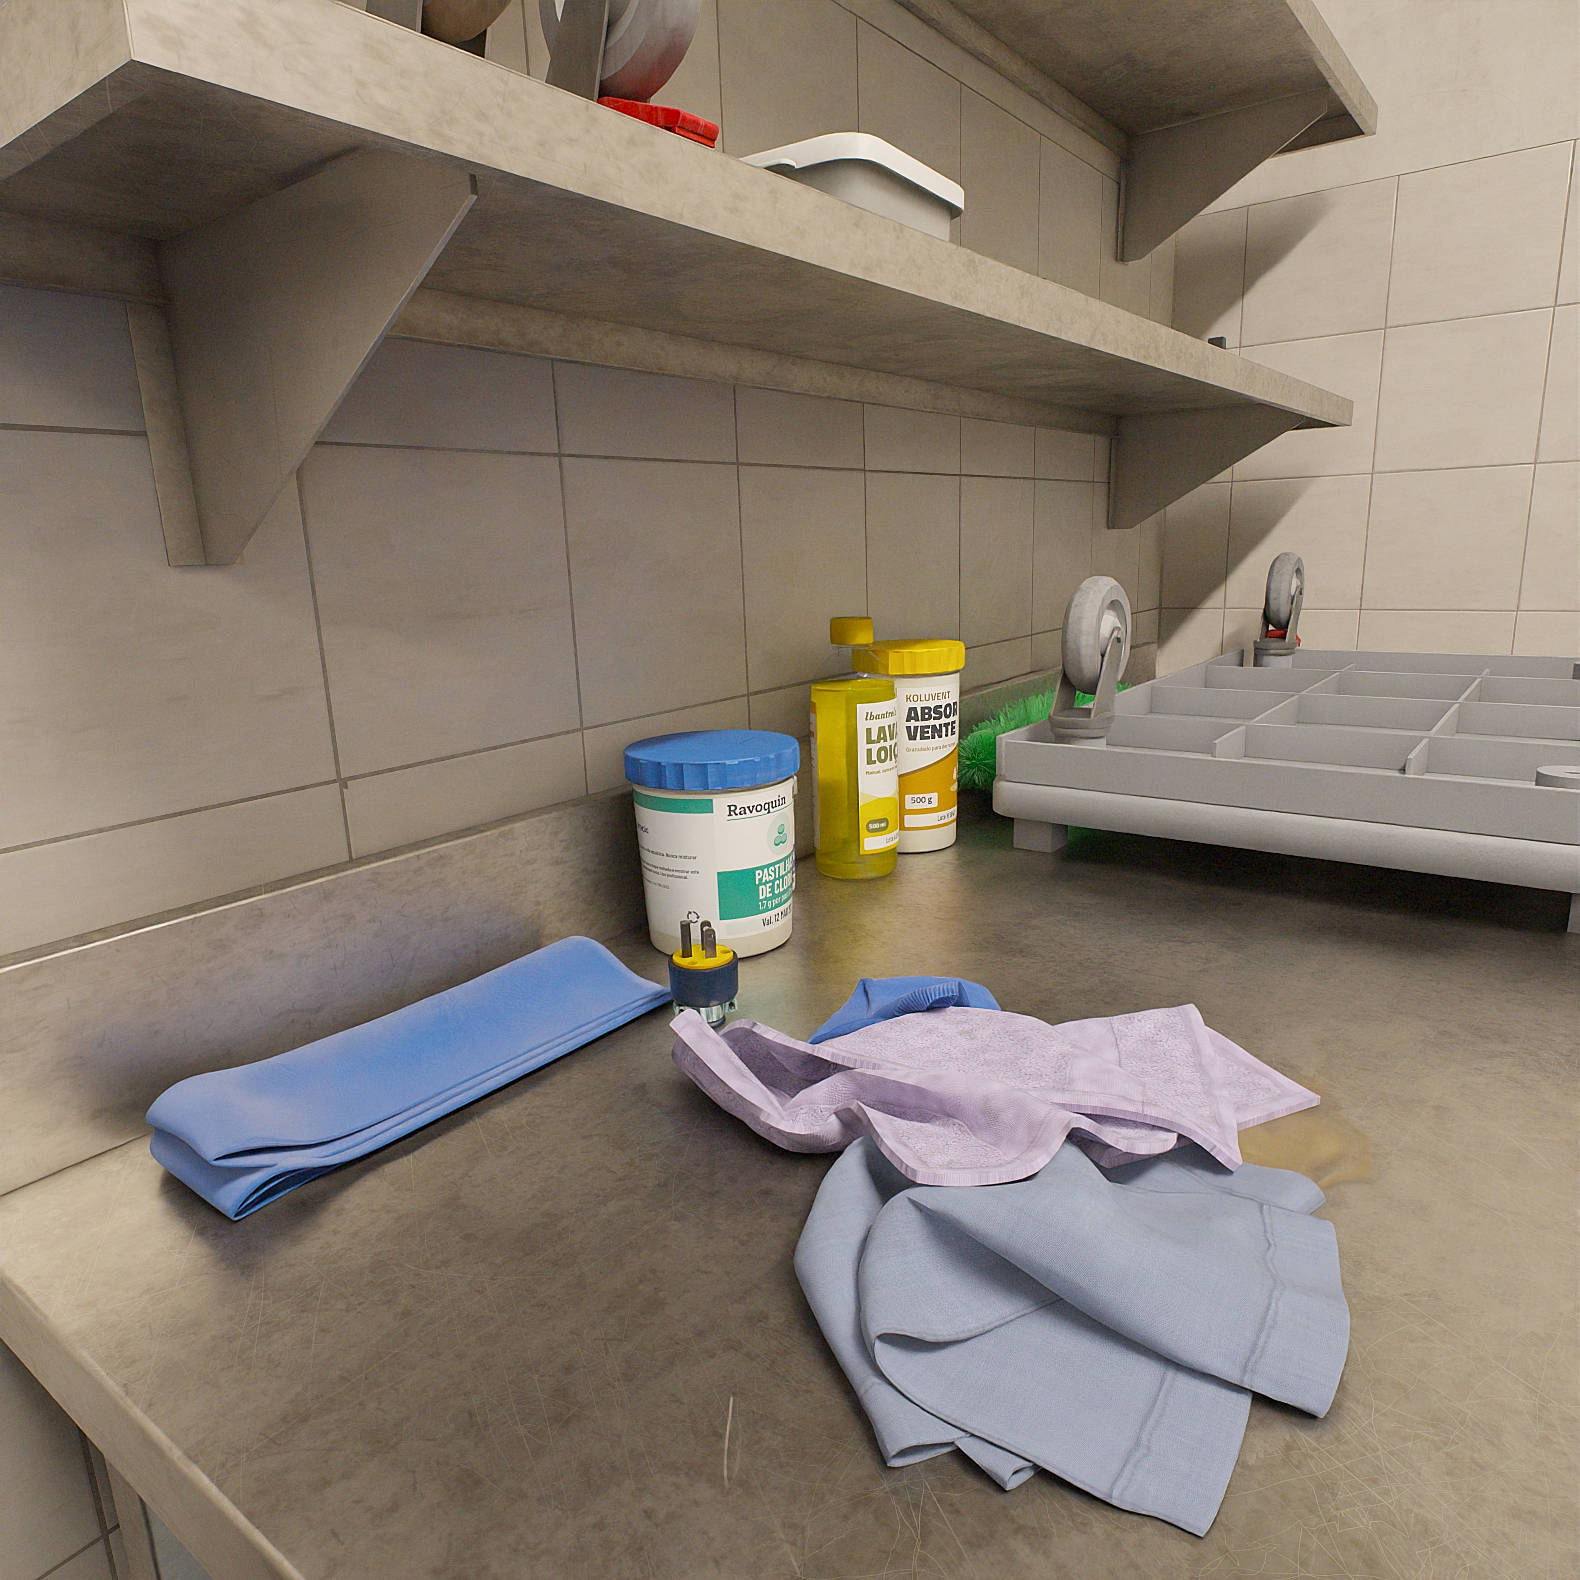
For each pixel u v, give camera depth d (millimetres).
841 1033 543
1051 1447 312
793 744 703
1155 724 993
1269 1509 297
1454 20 1285
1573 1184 435
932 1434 315
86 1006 486
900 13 933
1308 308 1439
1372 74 1344
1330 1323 349
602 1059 572
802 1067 515
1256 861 865
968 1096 429
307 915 566
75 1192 468
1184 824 806
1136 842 930
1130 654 1498
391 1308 389
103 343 482
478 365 637
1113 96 1213
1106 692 896
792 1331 370
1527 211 1282
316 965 573
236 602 541
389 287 396
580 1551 292
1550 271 1281
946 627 1123
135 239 483
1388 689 1226
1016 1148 405
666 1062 566
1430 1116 488
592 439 713
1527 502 1340
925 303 549
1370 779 727
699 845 676
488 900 659
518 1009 603
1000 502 1186
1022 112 1124
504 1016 595
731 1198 446
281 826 573
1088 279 1302
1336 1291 370
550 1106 526
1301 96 1217
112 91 268
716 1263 407
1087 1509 299
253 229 440
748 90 793
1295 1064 539
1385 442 1418
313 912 568
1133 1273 350
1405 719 1046
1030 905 783
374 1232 433
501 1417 338
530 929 689
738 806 672
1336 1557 282
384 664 611
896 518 1021
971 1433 318
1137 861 877
